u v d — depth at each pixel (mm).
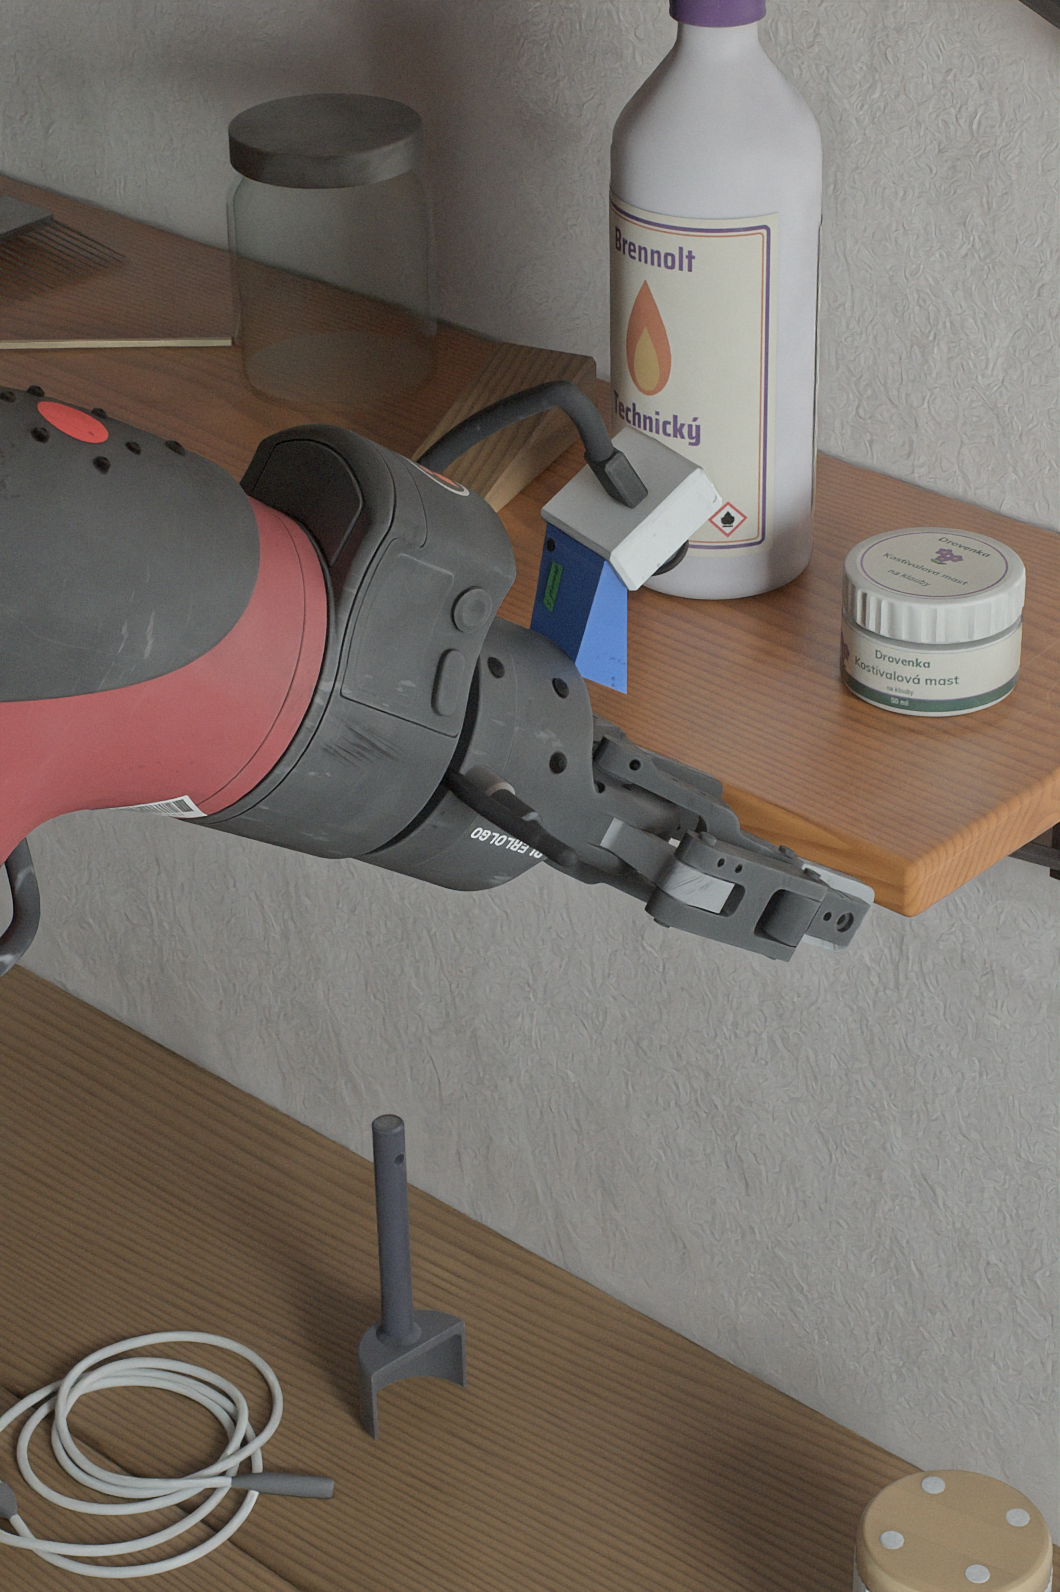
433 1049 1582
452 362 1336
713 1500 1427
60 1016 1761
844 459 1255
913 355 1212
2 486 757
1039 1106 1316
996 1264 1368
